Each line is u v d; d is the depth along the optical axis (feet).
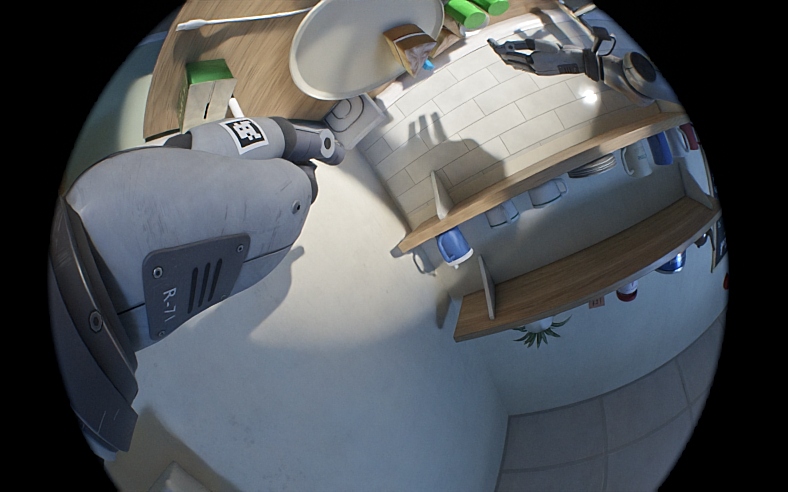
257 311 0.851
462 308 2.183
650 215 0.853
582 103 0.825
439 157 1.774
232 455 0.490
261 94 0.847
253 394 0.695
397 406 1.283
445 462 1.409
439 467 1.331
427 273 2.239
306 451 0.741
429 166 1.860
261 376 0.757
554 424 2.302
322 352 1.042
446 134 1.629
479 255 2.083
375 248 1.695
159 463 0.201
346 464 0.845
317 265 1.210
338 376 1.057
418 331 1.759
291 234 0.290
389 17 0.446
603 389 1.923
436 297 2.216
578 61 0.293
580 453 1.471
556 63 0.401
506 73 1.050
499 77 1.106
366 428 1.042
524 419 2.837
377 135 1.892
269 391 0.755
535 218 1.653
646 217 0.901
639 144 0.471
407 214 2.214
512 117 1.278
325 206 1.416
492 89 1.208
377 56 0.745
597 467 1.008
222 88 0.441
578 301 1.162
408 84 1.462
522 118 1.238
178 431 0.363
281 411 0.755
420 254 2.266
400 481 1.016
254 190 0.174
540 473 1.703
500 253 1.987
